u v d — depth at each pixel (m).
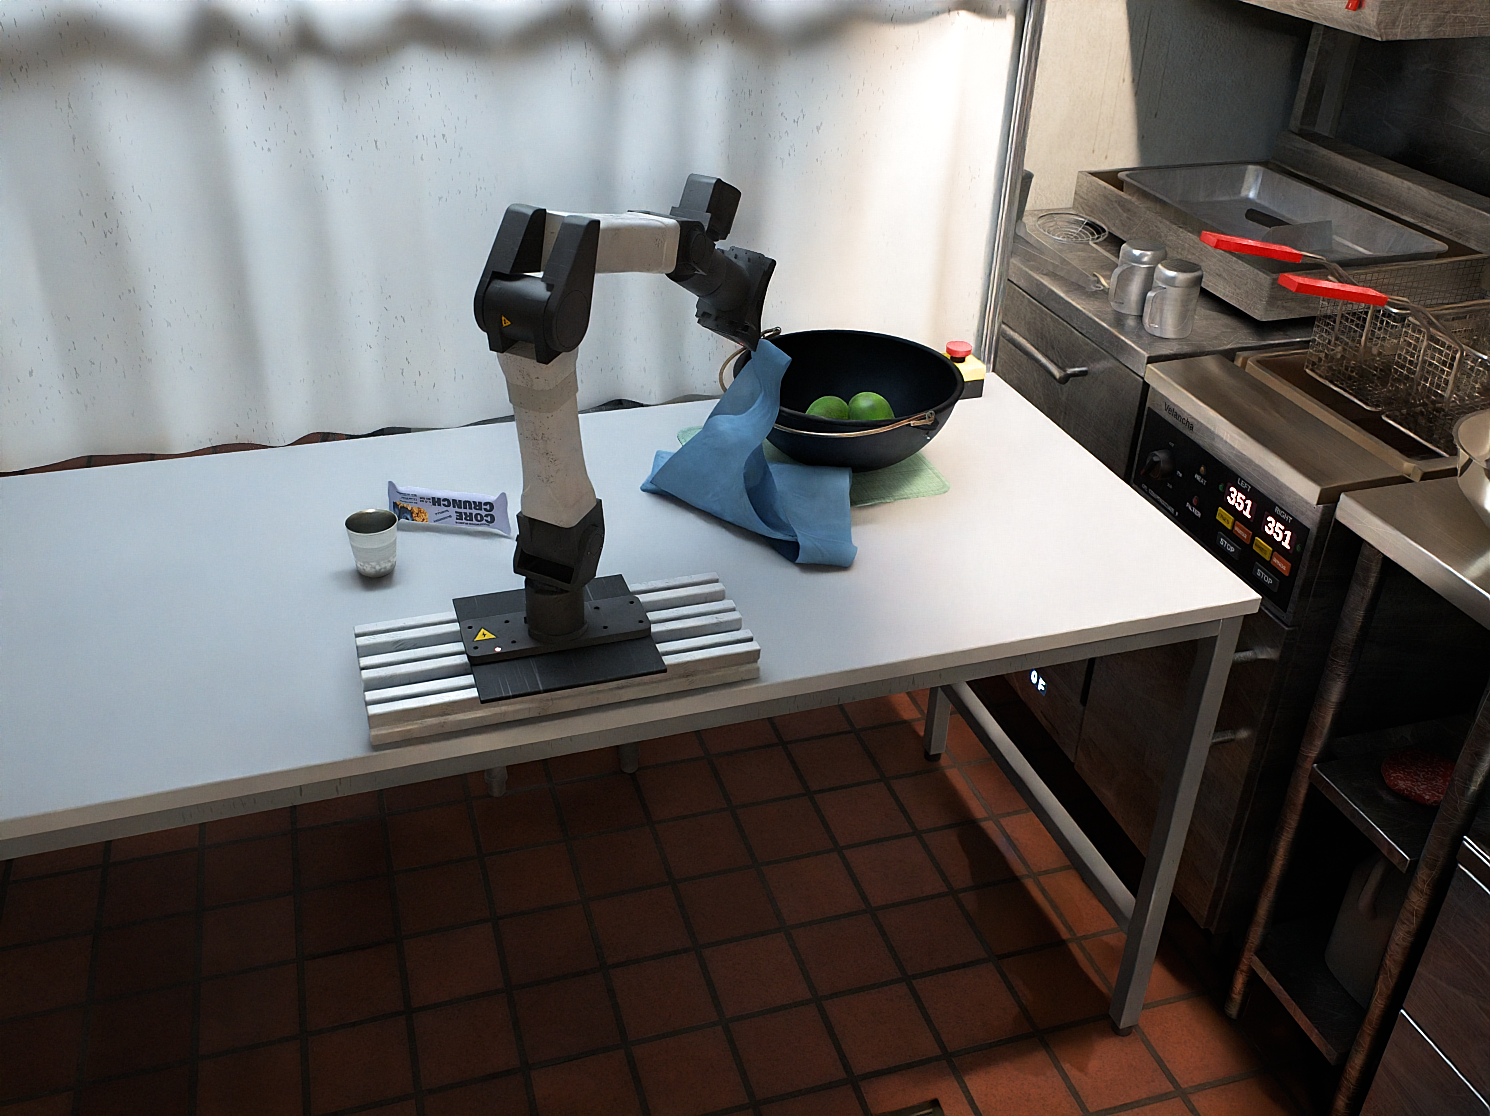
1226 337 2.124
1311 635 1.845
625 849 2.414
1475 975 1.597
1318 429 1.849
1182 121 2.703
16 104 1.657
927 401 1.975
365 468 1.902
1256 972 2.093
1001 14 1.996
